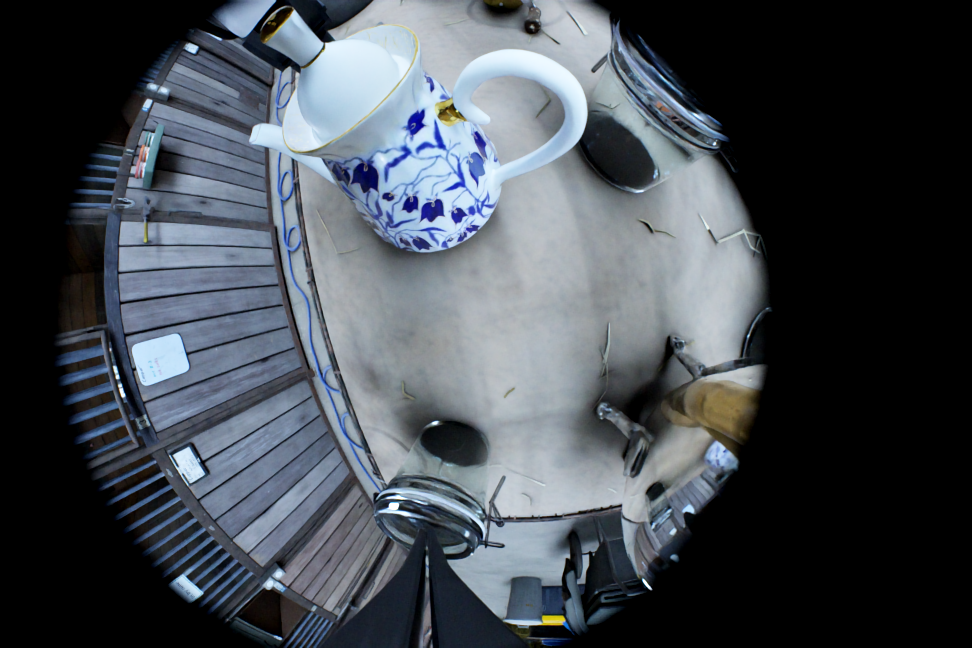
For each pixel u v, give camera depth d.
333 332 0.232
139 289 0.484
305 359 1.501
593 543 0.732
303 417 1.338
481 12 0.079
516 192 0.132
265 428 1.042
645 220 0.089
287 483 1.011
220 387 0.826
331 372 1.394
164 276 0.616
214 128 0.820
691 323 0.080
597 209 0.108
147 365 0.481
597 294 0.120
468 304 0.165
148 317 0.522
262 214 1.324
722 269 0.054
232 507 0.629
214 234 0.910
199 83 0.544
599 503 0.129
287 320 1.378
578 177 0.108
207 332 0.826
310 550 0.863
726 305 0.055
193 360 0.720
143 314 0.498
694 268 0.073
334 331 0.231
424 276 0.176
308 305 1.351
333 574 0.865
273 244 1.349
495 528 1.092
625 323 0.112
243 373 0.982
